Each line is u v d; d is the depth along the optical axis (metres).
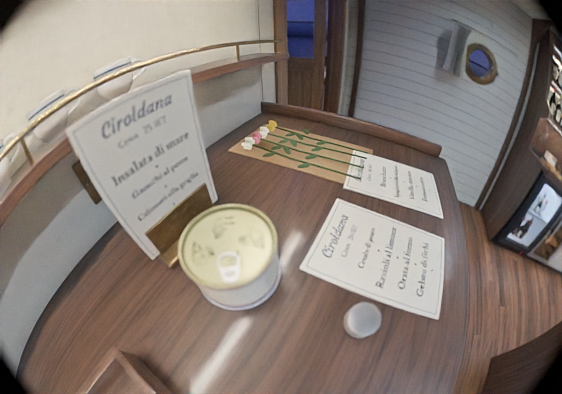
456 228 0.264
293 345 0.170
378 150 0.445
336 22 1.092
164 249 0.238
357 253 0.248
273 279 0.210
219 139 0.493
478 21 0.543
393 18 0.999
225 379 0.139
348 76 1.554
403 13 0.919
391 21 1.029
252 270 0.175
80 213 0.218
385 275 0.221
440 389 0.092
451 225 0.270
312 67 1.394
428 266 0.220
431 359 0.128
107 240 0.260
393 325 0.173
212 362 0.152
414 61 1.167
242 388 0.132
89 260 0.226
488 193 1.317
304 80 1.507
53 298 0.153
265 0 0.413
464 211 1.437
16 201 0.070
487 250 1.081
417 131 1.511
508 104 0.803
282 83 0.669
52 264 0.165
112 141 0.137
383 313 0.187
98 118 0.116
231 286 0.159
